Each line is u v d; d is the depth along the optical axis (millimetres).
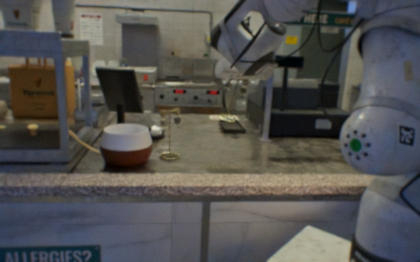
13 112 1626
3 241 963
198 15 3551
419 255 549
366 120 486
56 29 1201
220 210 1009
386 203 552
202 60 3508
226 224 1023
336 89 1666
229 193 971
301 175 1065
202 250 1034
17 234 962
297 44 6086
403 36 505
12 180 933
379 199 563
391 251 549
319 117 1512
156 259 1028
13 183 914
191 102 3064
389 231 544
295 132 1518
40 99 1629
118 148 1028
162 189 947
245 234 1038
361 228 589
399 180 578
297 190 991
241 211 1017
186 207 995
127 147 1031
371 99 505
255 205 1017
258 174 1057
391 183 565
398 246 543
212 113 3109
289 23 1344
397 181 579
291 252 802
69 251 987
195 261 1044
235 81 3709
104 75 1305
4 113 1627
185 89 3029
